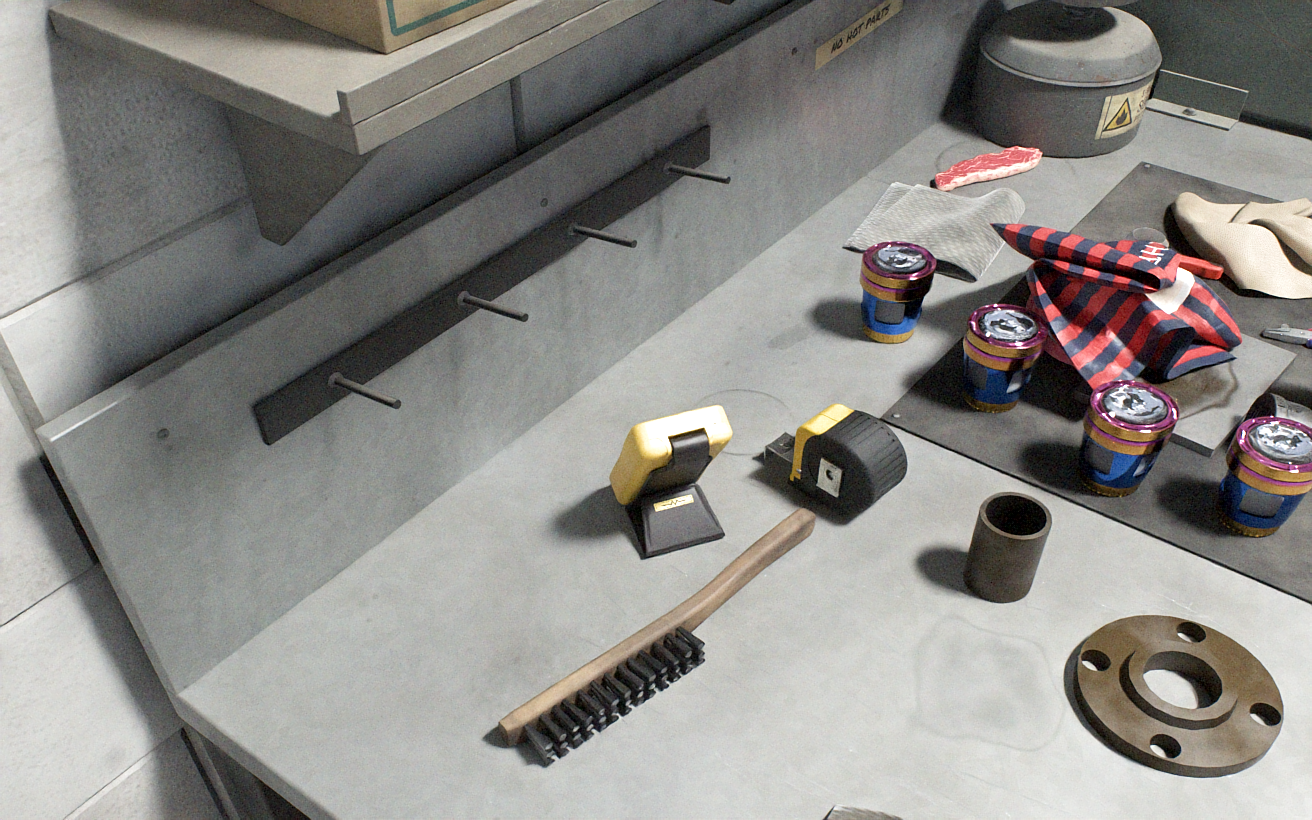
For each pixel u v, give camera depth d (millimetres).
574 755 808
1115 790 781
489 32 542
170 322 751
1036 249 1039
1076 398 1063
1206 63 1428
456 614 901
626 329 1107
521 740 809
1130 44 1334
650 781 792
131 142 677
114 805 906
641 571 929
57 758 840
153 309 737
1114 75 1319
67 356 704
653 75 1032
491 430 1009
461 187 905
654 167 1017
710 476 1006
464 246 879
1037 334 1003
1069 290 1049
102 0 609
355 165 663
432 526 969
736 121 1098
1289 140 1409
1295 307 1160
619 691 818
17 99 616
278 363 786
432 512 981
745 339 1145
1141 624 864
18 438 703
